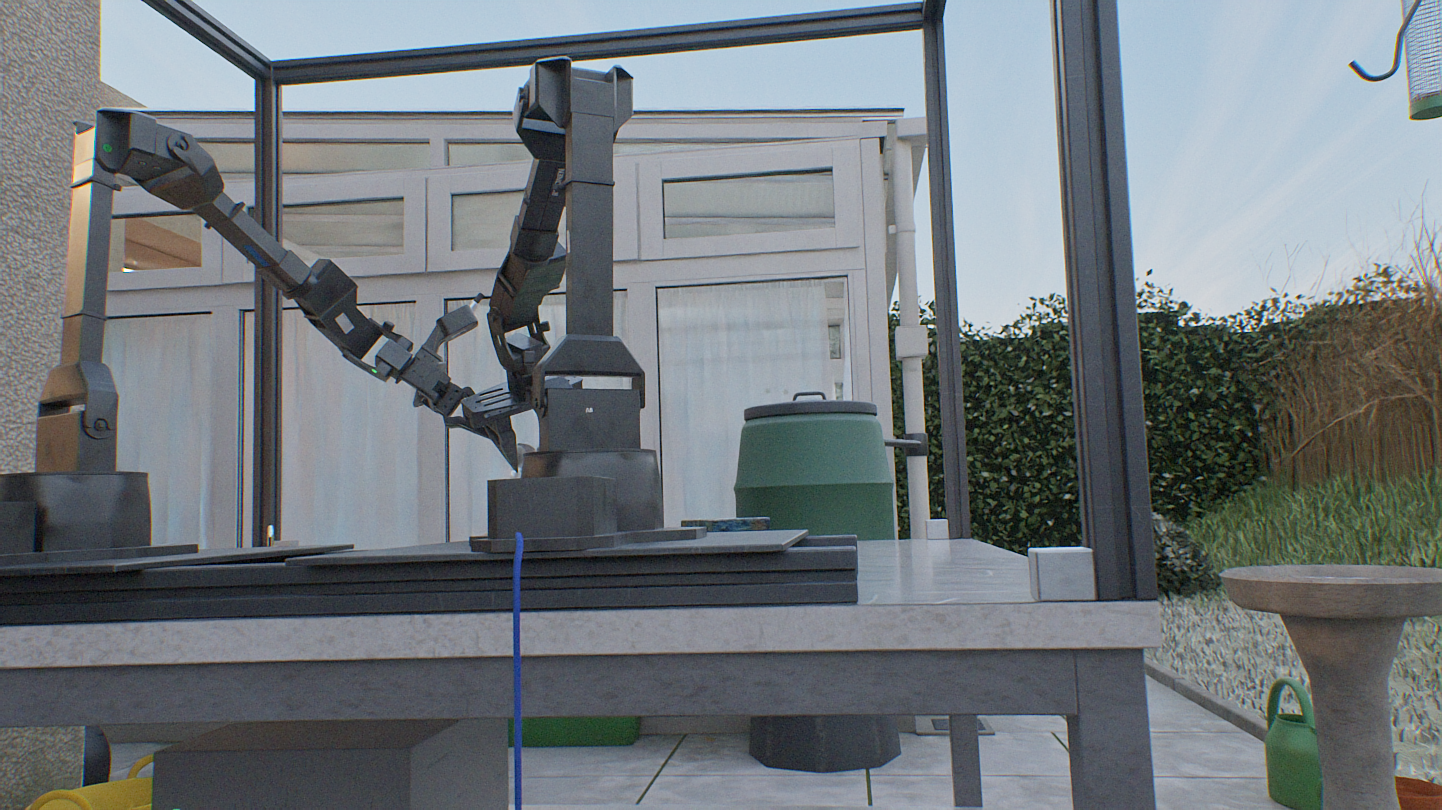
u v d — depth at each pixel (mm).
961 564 1178
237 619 815
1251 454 11373
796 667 763
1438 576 1915
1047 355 11446
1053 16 797
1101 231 761
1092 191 756
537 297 1216
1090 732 732
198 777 1095
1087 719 733
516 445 1291
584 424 948
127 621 837
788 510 3113
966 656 748
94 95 2648
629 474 914
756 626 759
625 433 963
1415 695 4033
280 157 2214
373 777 1070
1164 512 11426
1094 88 770
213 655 813
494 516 776
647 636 769
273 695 814
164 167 1114
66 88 2555
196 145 1106
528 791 2961
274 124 2199
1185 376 11527
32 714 839
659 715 773
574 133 959
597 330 963
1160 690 4181
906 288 3710
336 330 1267
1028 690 740
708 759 3255
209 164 1116
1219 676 4351
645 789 2942
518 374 1247
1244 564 8268
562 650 777
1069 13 769
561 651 777
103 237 1052
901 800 2746
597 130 968
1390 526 7456
